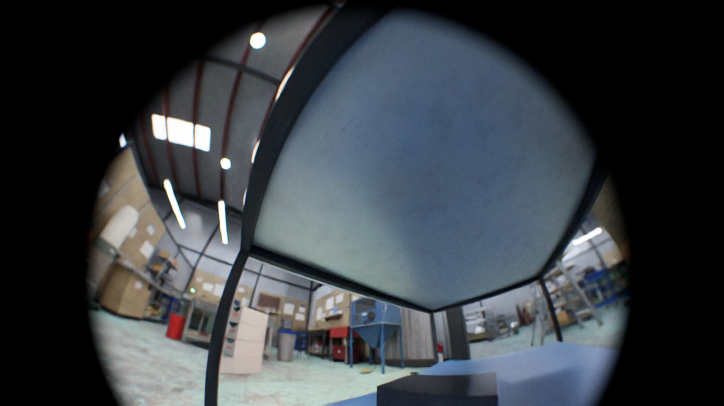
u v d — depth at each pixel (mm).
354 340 3560
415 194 319
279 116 131
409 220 401
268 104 2187
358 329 2721
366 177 286
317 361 3037
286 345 2517
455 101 114
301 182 290
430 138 190
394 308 2592
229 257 5070
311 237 474
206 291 3935
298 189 307
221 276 4609
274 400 712
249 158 3727
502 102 78
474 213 342
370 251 549
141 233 944
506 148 153
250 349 1260
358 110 157
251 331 1340
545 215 257
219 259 4665
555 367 217
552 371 210
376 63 81
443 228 417
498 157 179
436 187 292
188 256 3687
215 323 313
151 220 1126
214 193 4575
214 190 4427
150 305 1412
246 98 1778
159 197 2647
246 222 337
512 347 1681
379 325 2328
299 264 617
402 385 353
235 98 1622
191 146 2219
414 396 275
